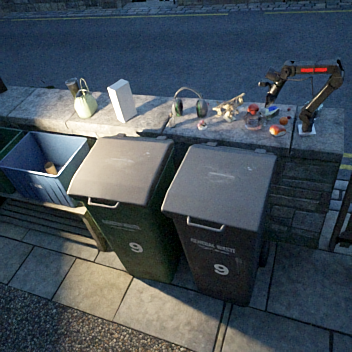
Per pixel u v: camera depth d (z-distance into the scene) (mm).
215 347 2077
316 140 1853
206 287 2197
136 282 2471
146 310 2307
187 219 1548
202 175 1673
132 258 2258
